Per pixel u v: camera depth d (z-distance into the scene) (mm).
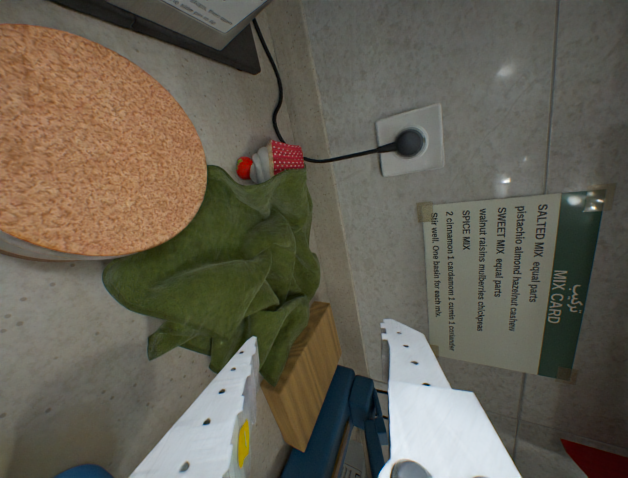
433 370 62
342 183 371
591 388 300
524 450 383
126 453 144
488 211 285
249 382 68
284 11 304
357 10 276
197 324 170
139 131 96
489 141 262
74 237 76
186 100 200
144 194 97
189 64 204
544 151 242
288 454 304
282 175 227
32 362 111
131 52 161
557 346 300
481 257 308
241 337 235
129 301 145
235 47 229
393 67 281
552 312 289
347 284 422
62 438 118
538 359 317
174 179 110
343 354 497
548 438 354
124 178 91
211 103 225
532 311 300
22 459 105
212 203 217
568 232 253
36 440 110
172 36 171
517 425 376
